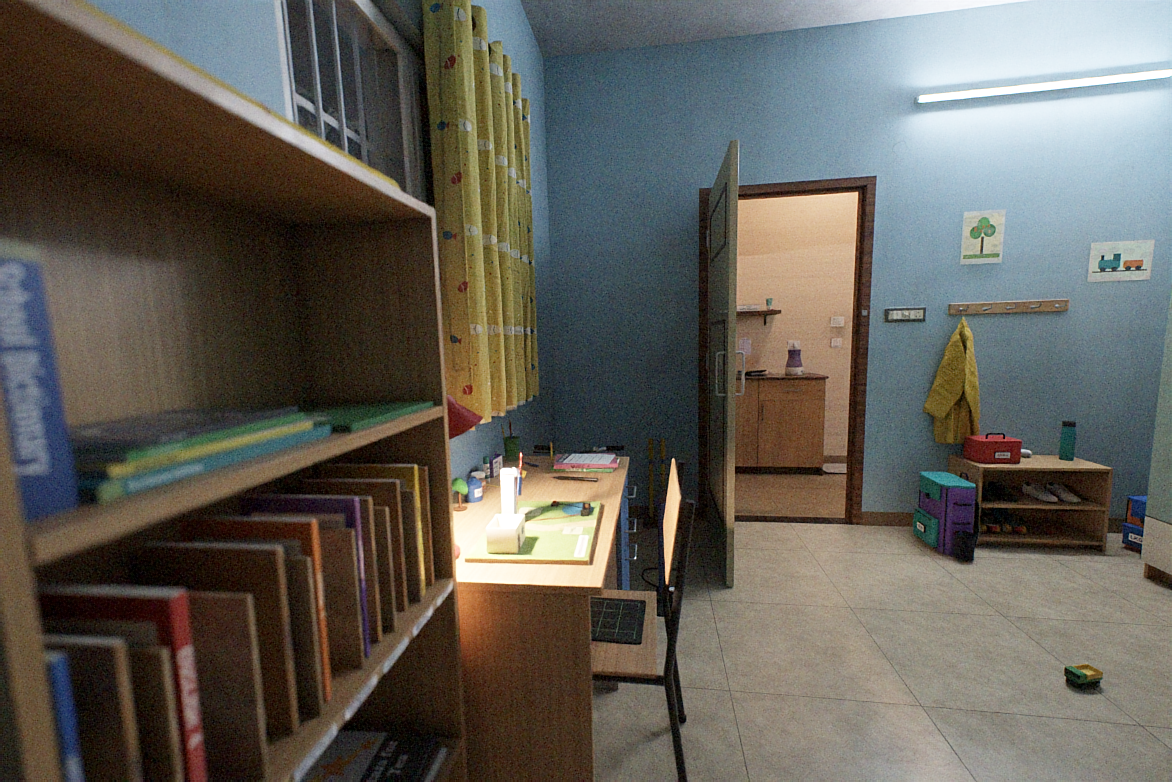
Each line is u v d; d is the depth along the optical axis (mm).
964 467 2932
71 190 593
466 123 1521
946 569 2601
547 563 1124
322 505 715
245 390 830
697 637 2061
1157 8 2693
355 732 994
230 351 802
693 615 2222
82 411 600
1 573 311
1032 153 2841
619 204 3170
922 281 2992
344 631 711
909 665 1869
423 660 1009
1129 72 2740
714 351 2848
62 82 426
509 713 1091
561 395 3372
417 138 1529
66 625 461
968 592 2373
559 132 3166
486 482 1780
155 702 436
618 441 3358
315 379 965
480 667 1087
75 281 594
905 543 2923
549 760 1091
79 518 362
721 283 2530
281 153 583
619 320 3258
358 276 928
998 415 3027
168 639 448
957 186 2908
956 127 2874
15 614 317
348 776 895
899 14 2825
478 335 1599
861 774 1420
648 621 1429
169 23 723
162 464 453
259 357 859
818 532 3107
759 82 2979
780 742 1531
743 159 3041
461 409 1145
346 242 923
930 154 2907
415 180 1512
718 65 2997
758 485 4090
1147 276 2839
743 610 2253
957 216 2927
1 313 344
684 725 1603
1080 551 2784
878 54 2881
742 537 3056
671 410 3285
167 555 592
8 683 316
